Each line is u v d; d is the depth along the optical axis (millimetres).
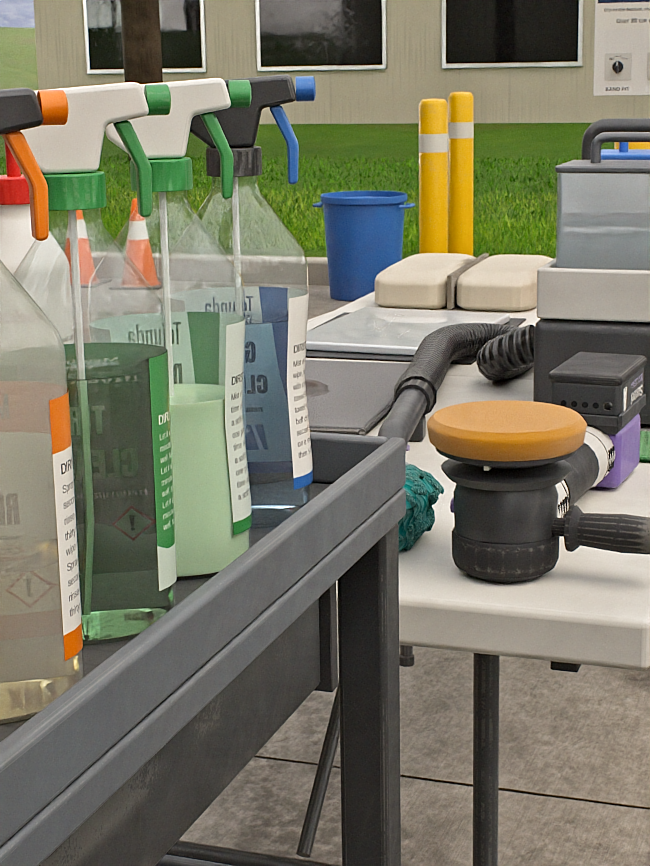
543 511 1330
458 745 2773
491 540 1330
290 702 969
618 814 2512
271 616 858
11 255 1013
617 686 3015
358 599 1082
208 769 852
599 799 2563
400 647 3137
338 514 956
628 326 1850
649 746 2754
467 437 1294
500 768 2681
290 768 2696
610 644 1266
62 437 706
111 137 861
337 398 2025
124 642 810
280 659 948
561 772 2661
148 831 784
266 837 2460
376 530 1032
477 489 1330
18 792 609
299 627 976
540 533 1333
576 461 1503
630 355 1675
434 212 6221
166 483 812
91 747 665
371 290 7731
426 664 3142
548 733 2814
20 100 675
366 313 2645
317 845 2432
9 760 601
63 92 687
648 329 1841
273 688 940
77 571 730
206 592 779
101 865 737
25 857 617
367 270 7701
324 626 1021
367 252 7675
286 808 2553
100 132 769
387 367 2218
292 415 993
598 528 1321
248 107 876
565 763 2695
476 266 2832
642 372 1667
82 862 718
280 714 954
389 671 1095
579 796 2575
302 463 1004
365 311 2665
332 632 1022
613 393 1580
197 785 839
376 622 1081
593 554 1419
